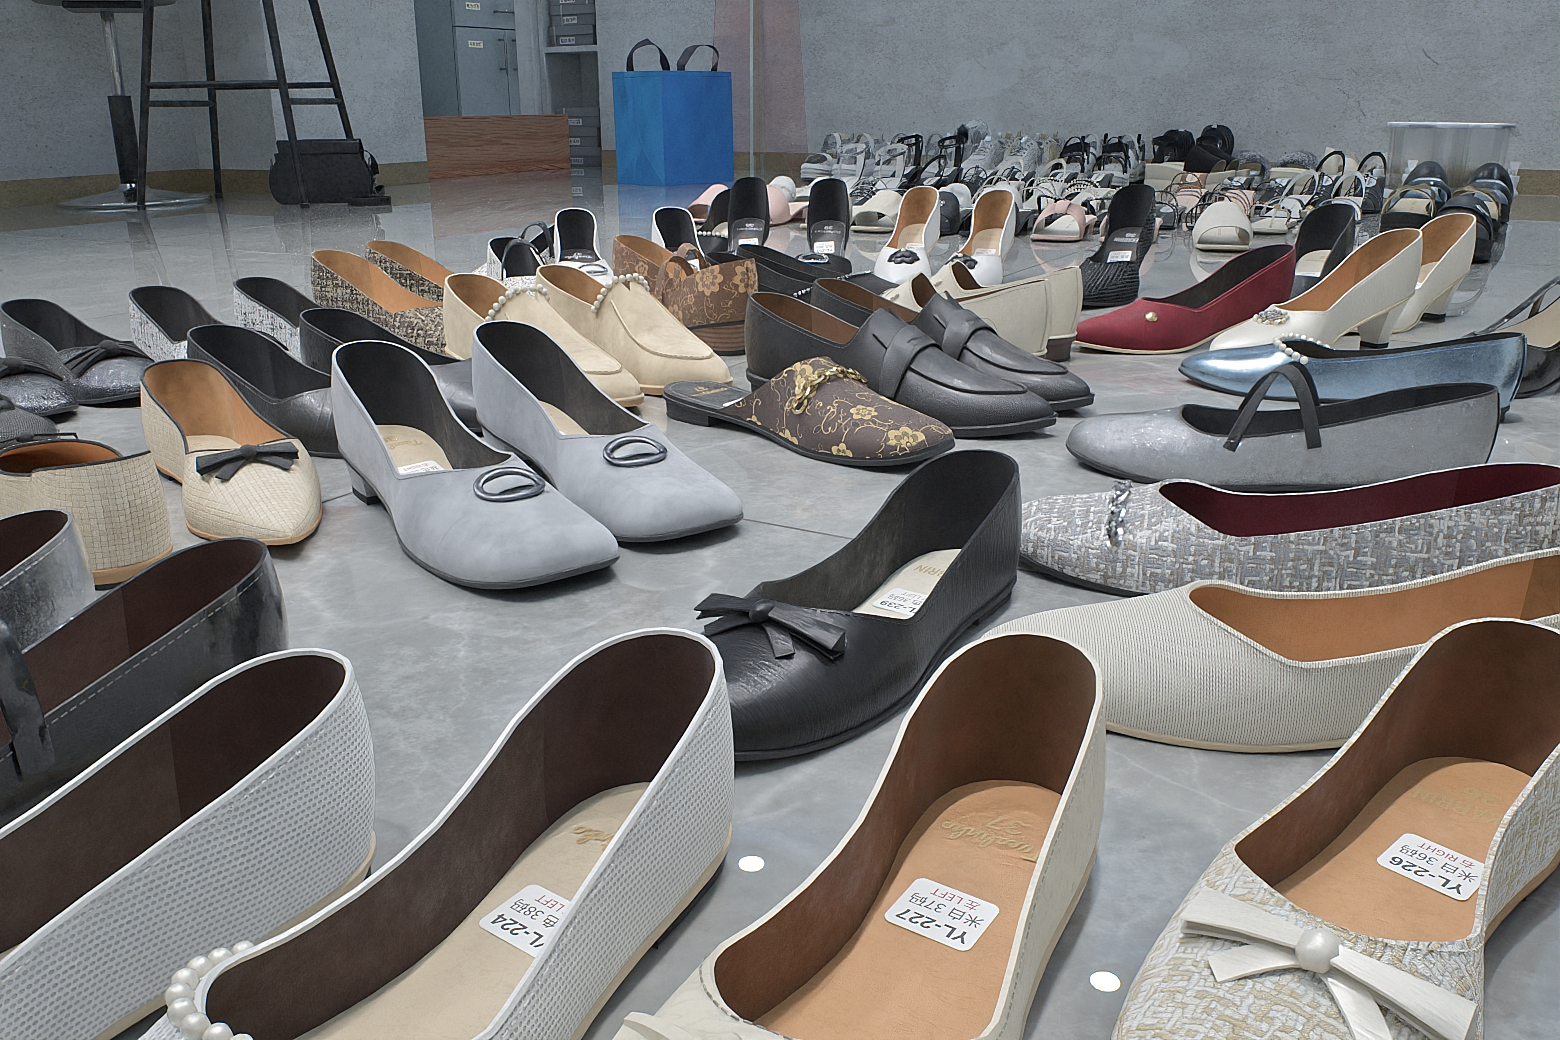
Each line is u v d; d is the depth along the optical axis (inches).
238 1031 11.59
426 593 23.70
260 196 133.37
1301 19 136.01
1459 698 16.38
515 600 23.34
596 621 22.38
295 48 135.11
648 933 13.32
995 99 155.76
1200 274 67.35
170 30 136.81
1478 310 55.64
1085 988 12.99
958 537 24.42
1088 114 150.53
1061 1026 12.45
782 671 17.74
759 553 25.72
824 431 32.06
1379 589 19.08
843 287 41.88
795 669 17.80
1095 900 14.44
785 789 16.85
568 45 186.75
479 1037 10.41
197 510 26.62
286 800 13.23
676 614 22.67
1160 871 14.97
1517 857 13.45
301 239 88.36
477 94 219.21
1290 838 14.24
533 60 188.16
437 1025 12.10
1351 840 14.91
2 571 19.53
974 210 64.38
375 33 144.17
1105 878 14.85
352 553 25.84
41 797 14.92
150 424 30.85
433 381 29.24
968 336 37.88
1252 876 12.22
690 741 13.70
